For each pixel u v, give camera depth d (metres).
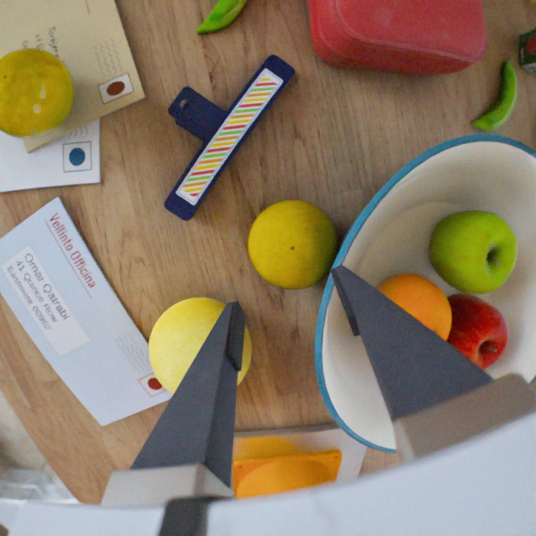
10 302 0.260
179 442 0.072
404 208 0.263
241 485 0.330
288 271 0.211
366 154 0.261
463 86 0.250
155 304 0.279
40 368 0.285
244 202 0.263
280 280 0.220
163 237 0.264
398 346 0.072
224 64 0.228
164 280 0.274
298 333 0.303
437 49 0.175
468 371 0.057
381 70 0.233
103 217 0.253
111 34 0.204
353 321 0.093
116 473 0.066
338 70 0.238
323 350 0.219
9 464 1.232
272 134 0.249
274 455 0.333
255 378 0.312
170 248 0.267
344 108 0.248
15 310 0.262
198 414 0.079
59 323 0.271
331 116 0.249
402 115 0.254
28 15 0.186
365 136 0.257
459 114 0.258
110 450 0.324
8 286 0.255
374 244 0.273
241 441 0.322
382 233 0.271
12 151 0.223
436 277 0.290
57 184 0.237
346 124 0.252
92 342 0.280
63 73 0.174
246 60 0.229
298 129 0.250
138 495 0.059
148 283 0.273
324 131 0.252
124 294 0.274
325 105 0.246
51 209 0.242
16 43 0.192
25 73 0.150
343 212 0.274
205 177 0.242
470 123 0.261
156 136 0.240
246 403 0.321
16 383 0.288
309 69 0.236
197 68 0.227
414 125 0.258
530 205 0.237
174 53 0.221
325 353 0.231
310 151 0.256
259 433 0.326
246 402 0.320
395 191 0.236
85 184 0.243
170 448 0.071
